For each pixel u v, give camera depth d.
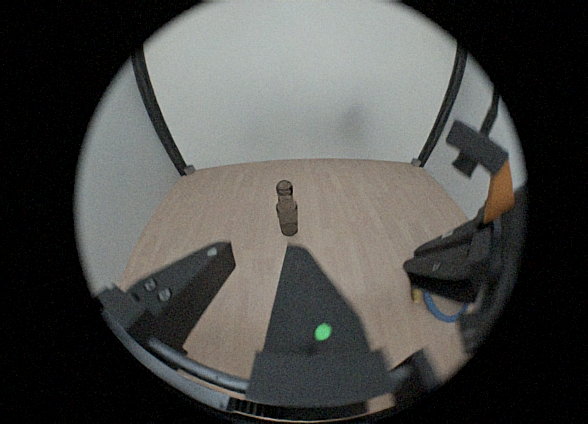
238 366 0.127
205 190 0.429
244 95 0.347
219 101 0.345
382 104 0.383
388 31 0.177
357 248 0.286
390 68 0.277
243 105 0.372
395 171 0.518
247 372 0.122
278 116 0.419
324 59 0.279
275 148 0.516
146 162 0.309
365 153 0.553
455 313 0.146
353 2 0.118
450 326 0.132
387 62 0.263
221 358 0.132
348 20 0.173
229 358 0.135
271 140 0.488
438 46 0.152
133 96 0.177
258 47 0.236
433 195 0.415
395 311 0.187
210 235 0.306
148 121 0.278
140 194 0.293
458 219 0.328
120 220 0.211
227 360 0.132
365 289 0.224
